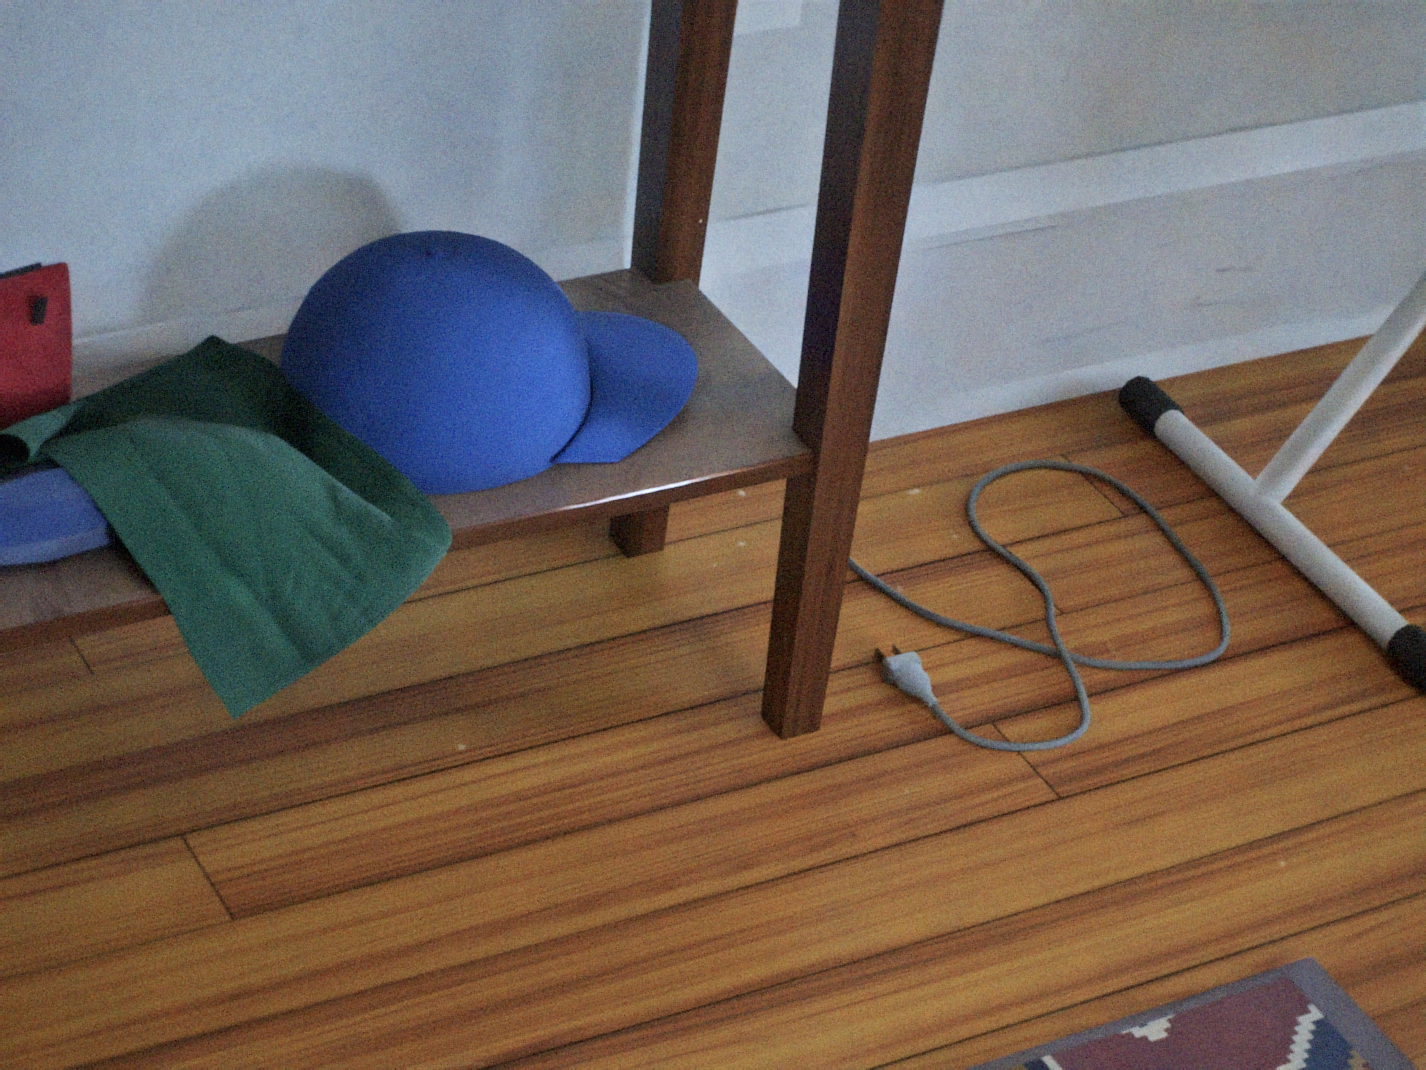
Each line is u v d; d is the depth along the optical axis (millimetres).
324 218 2217
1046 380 2599
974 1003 2051
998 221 2483
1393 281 2735
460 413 2012
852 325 2059
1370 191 2663
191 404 2088
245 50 2115
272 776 2157
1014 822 2194
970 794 2213
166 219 2157
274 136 2162
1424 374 2702
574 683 2267
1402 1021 2072
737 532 2426
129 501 1935
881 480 2498
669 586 2366
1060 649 2334
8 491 1914
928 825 2183
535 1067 1969
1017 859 2164
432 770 2179
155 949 2016
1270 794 2243
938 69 2398
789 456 2108
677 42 2153
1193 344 2661
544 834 2139
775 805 2185
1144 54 2484
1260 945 2119
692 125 2195
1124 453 2561
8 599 1912
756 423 2134
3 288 1980
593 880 2108
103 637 2255
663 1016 2015
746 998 2035
